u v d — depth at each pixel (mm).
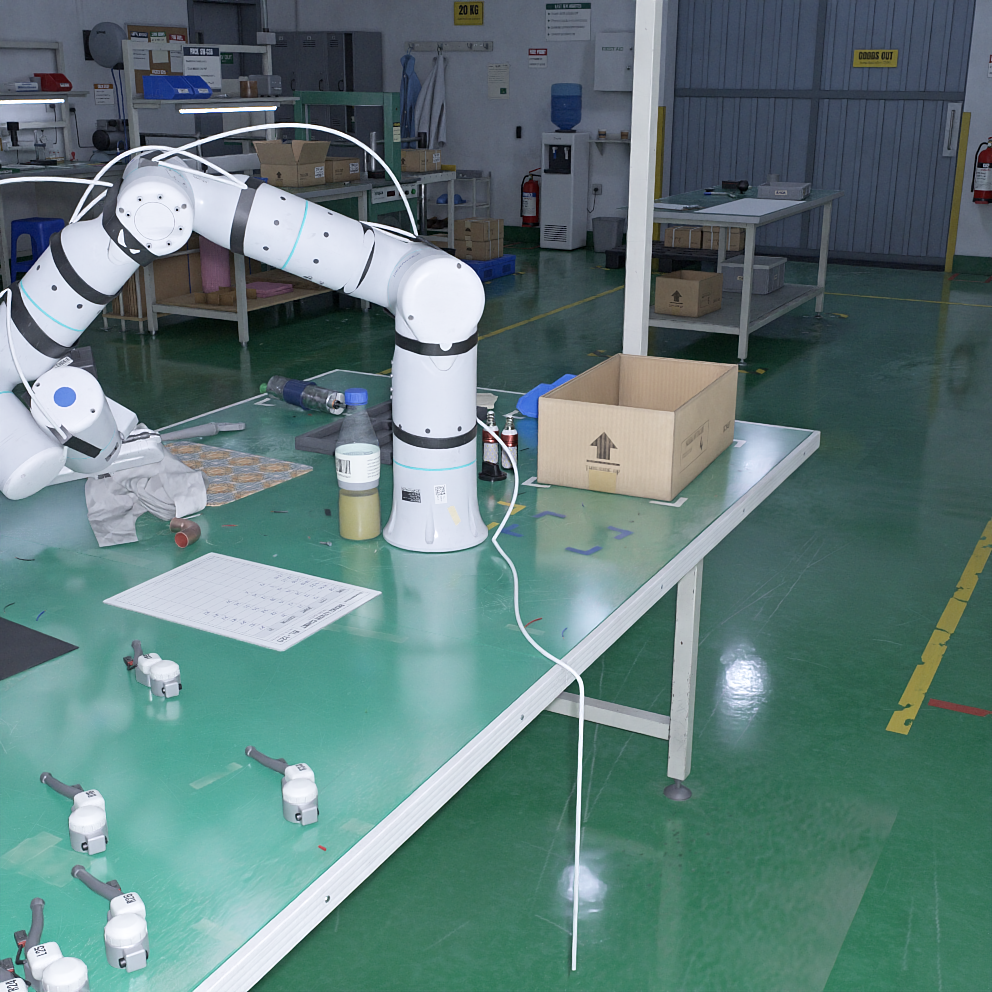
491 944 2295
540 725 3065
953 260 10055
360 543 1930
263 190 1778
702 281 7049
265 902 1096
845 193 10577
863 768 2884
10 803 1242
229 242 1783
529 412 2637
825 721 3092
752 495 2172
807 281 9630
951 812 2715
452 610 1692
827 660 3414
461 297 1790
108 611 1682
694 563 1939
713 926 2347
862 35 10181
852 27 10190
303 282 7923
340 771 1302
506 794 2771
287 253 1797
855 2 10129
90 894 1106
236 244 1783
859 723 3084
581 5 10866
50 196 9554
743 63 10665
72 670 1517
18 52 9400
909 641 3532
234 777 1290
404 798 1255
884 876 2497
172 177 1698
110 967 1016
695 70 10863
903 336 7635
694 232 10276
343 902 2408
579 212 11174
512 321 8014
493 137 11580
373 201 8129
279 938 1069
